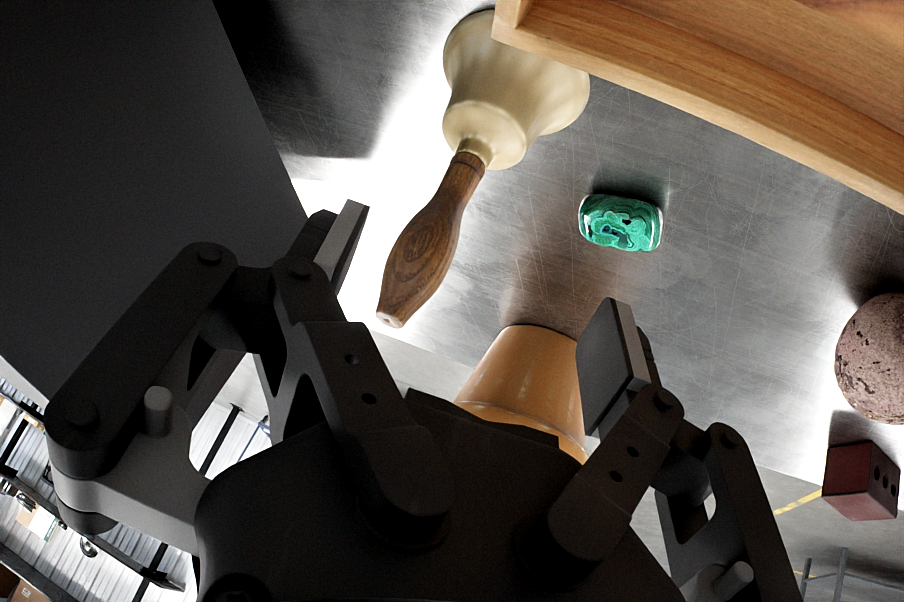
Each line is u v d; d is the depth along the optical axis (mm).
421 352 3072
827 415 470
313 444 94
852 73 228
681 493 138
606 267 431
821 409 466
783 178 304
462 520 92
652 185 350
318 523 83
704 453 132
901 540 2837
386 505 81
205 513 79
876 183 221
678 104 237
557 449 114
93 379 85
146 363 92
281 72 393
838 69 230
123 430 82
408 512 80
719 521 117
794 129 228
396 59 348
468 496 97
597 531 89
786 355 427
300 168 479
